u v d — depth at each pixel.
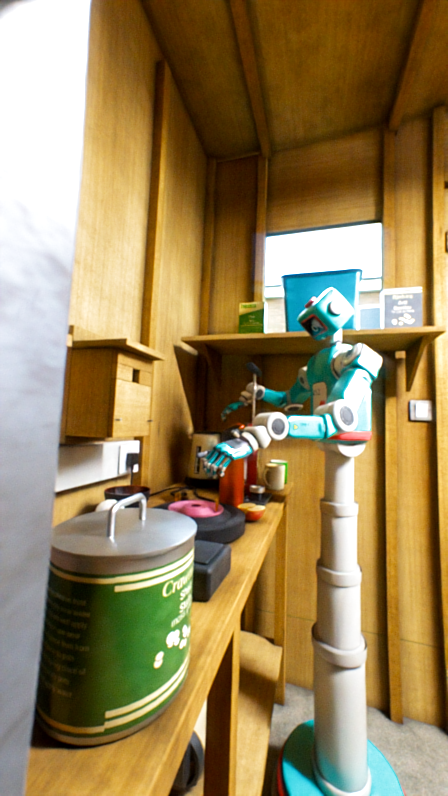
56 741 0.262
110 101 0.951
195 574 0.464
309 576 1.443
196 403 1.626
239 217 1.703
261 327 1.416
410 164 1.494
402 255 1.465
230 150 1.706
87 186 0.857
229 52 1.248
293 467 1.507
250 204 1.693
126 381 0.731
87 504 0.870
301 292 1.248
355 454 0.962
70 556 0.271
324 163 1.605
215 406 1.639
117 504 0.321
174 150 1.359
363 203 1.535
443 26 1.172
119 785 0.234
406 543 1.353
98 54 0.903
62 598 0.272
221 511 0.739
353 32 1.185
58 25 0.082
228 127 1.567
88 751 0.255
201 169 1.665
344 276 1.207
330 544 0.963
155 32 1.192
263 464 1.546
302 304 1.246
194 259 1.588
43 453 0.077
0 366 0.067
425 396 1.386
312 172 1.618
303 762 0.971
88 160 0.861
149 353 0.771
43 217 0.077
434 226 1.404
